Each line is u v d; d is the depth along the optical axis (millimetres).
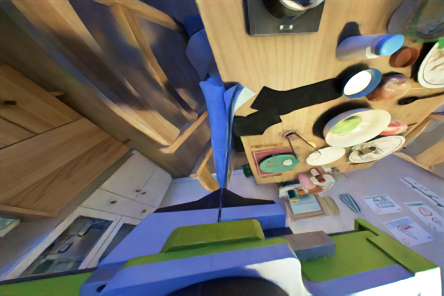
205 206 81
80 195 909
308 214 1165
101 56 215
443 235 1107
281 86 349
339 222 1239
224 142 204
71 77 833
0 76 629
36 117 707
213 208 79
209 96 311
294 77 336
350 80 343
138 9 261
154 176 1485
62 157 767
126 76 869
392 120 465
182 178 1930
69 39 175
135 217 1167
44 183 681
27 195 624
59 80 836
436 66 354
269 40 270
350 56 277
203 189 1738
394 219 1240
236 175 1896
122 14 239
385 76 359
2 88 626
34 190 647
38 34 149
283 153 588
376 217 1269
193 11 687
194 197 1645
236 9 230
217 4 222
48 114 753
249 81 328
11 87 652
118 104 226
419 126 670
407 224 1197
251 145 521
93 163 906
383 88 353
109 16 661
